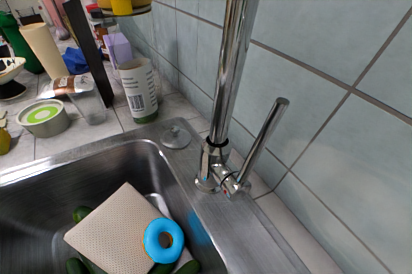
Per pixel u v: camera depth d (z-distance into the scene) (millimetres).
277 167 232
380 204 138
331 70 132
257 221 231
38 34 378
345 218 172
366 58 111
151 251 291
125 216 317
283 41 156
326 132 156
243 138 273
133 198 334
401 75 99
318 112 155
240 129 271
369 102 119
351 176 151
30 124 304
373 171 134
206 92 314
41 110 341
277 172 236
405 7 86
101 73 353
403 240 132
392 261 145
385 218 138
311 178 191
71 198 365
